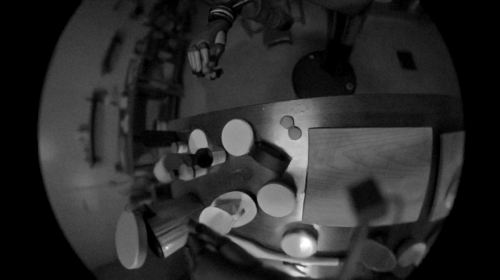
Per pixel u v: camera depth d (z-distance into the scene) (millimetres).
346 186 223
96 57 858
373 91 800
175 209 366
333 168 241
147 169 1762
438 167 107
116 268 569
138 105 1661
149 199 1358
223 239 106
